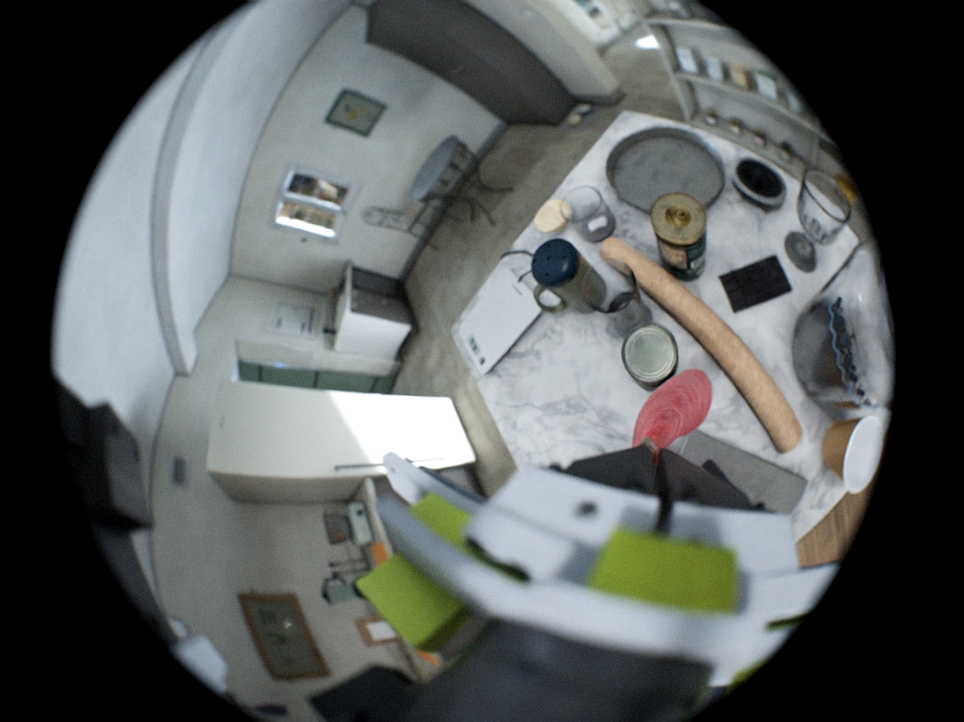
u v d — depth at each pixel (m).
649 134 0.267
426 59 1.034
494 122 2.002
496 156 2.172
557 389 0.431
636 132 0.278
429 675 0.576
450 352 2.266
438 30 0.570
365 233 2.608
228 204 1.240
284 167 1.509
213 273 1.480
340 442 1.241
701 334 0.223
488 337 0.564
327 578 0.870
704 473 0.055
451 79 1.360
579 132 1.341
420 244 3.053
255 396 1.038
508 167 1.987
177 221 0.487
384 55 0.948
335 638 0.623
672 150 0.243
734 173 0.143
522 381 0.495
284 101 0.907
